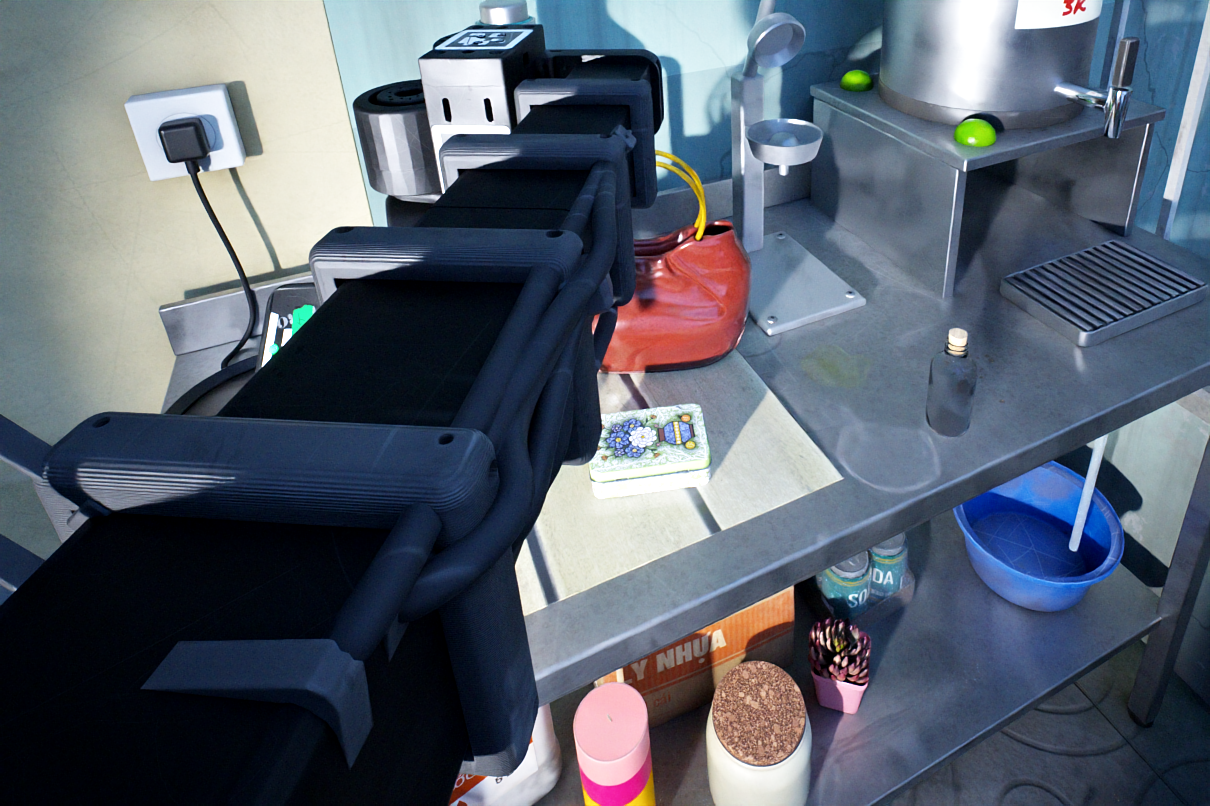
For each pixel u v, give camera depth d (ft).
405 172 0.974
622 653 1.693
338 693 0.241
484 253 0.477
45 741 0.233
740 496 2.018
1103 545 3.522
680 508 1.987
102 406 2.741
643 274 2.393
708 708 3.117
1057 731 3.644
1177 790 3.408
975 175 3.846
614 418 2.170
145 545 0.298
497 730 0.349
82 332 2.630
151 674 0.251
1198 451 3.523
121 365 2.722
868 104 3.145
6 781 0.223
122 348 2.704
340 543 0.296
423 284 0.481
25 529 2.772
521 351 0.396
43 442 0.319
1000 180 3.782
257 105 2.623
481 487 0.308
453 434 0.318
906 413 2.292
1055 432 2.203
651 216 3.320
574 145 0.654
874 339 2.630
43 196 2.446
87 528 0.307
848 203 3.309
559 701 3.160
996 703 3.101
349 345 0.424
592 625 1.703
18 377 2.593
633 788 2.465
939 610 3.478
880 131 3.000
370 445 0.314
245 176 2.685
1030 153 2.721
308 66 2.651
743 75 2.856
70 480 0.310
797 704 2.722
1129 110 2.986
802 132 2.803
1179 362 2.470
